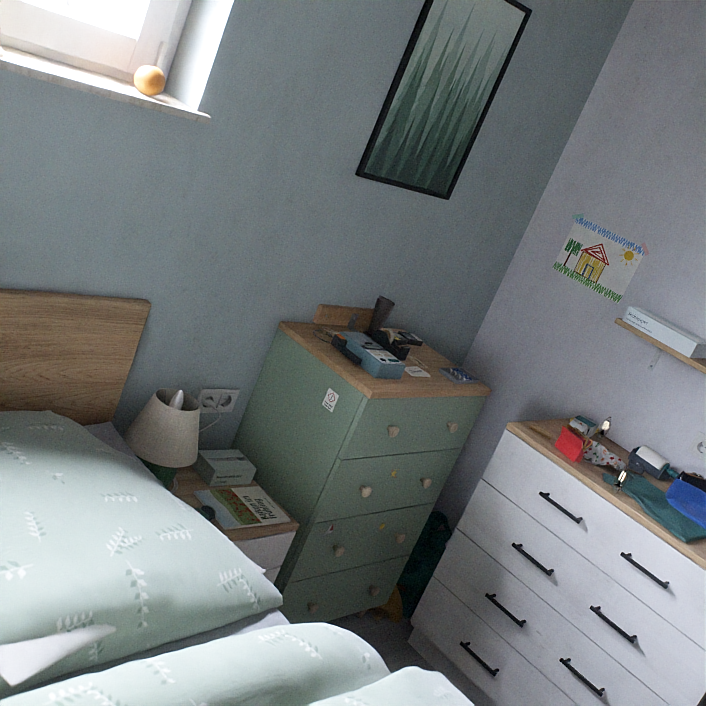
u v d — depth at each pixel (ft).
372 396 8.177
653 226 10.062
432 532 11.529
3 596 4.708
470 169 9.808
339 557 9.250
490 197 10.310
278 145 7.848
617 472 9.366
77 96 6.400
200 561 5.935
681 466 9.801
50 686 4.499
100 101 6.536
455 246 10.330
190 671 4.878
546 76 9.885
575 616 8.935
